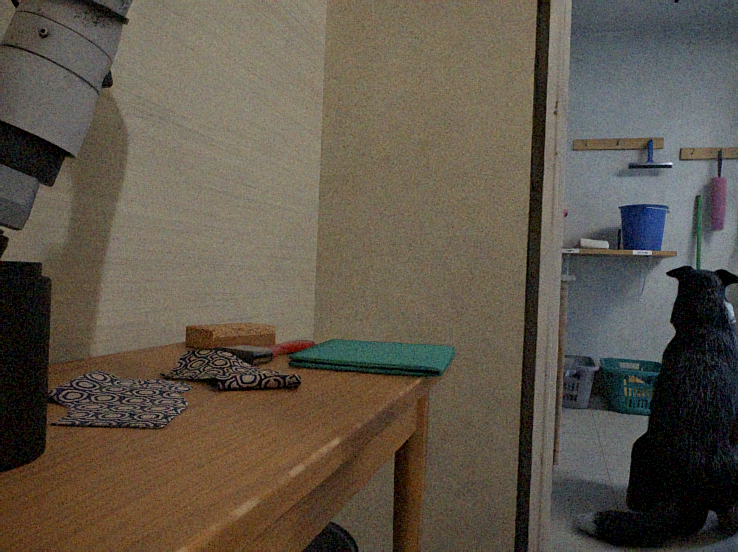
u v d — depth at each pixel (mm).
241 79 1025
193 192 905
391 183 1323
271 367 669
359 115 1346
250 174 1069
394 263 1319
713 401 1805
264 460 344
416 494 775
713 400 1807
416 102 1307
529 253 1326
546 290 1213
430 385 684
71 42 415
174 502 278
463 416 1271
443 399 1285
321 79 1362
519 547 1328
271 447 370
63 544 232
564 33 1234
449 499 1279
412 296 1307
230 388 533
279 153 1175
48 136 414
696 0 3367
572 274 3905
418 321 1302
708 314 1987
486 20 1262
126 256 769
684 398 1834
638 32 3794
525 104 1237
